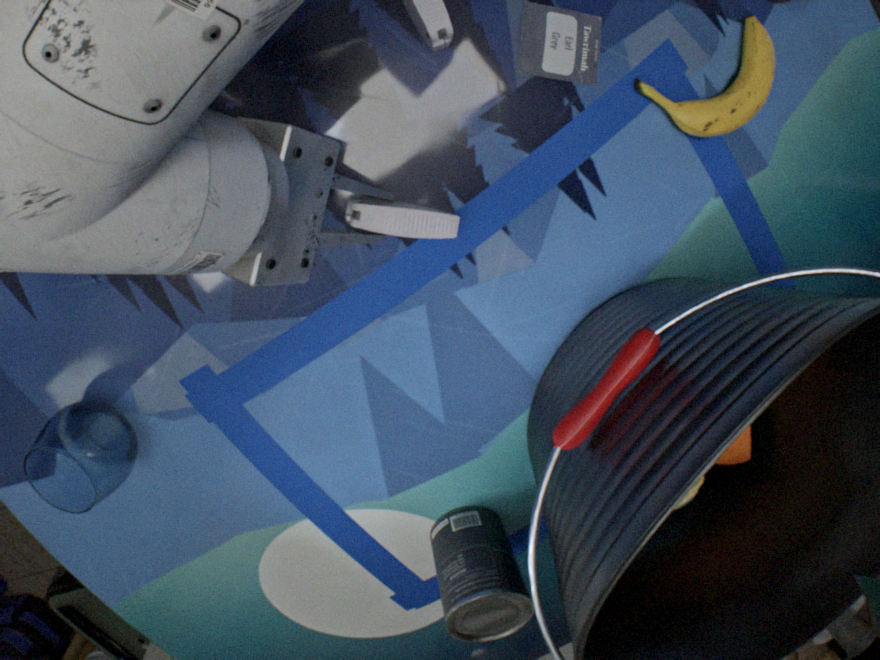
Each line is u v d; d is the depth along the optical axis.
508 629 0.260
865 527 0.178
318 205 0.264
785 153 0.383
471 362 0.378
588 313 0.379
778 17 0.388
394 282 0.381
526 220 0.382
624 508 0.176
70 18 0.090
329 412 0.377
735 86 0.364
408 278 0.381
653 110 0.385
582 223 0.382
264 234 0.214
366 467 0.374
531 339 0.378
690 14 0.388
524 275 0.381
